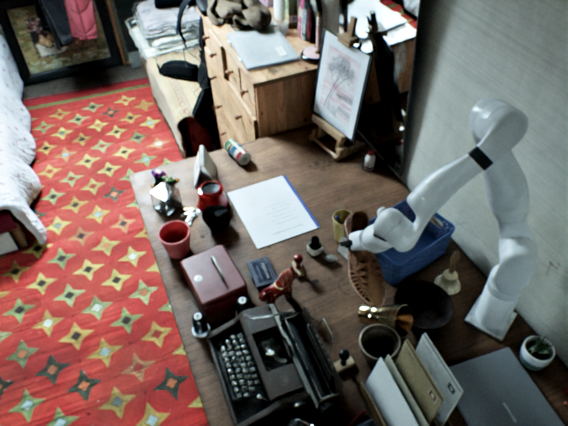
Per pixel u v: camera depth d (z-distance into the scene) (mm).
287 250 1810
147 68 3547
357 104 1968
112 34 4113
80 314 2539
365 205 1954
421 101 1772
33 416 2184
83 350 2398
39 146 3510
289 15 2378
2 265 2777
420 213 1156
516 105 1370
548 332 1517
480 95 1488
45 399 2236
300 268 1731
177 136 3218
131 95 3922
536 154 1355
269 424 1383
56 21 3336
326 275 1727
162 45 3503
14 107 3401
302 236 1854
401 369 1314
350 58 1926
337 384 1326
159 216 1949
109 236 2901
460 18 1471
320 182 2053
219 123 3043
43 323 2510
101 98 3906
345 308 1633
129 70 4192
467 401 1385
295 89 2217
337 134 2079
